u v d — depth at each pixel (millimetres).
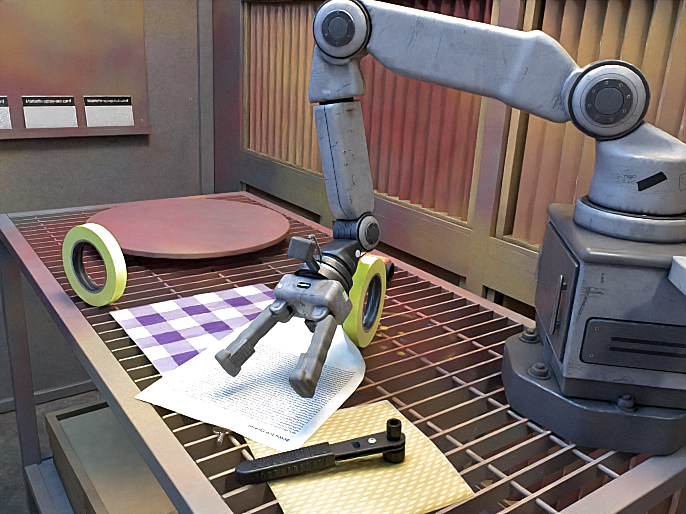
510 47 675
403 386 815
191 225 1262
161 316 936
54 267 1110
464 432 713
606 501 603
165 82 2188
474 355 884
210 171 2358
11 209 2021
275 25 1926
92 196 2155
